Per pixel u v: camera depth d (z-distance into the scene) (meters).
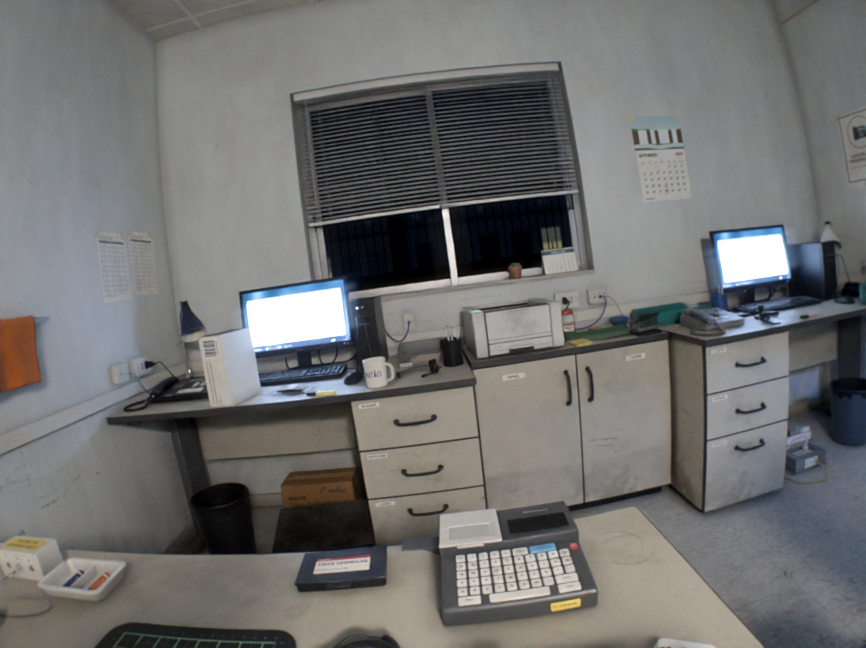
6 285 1.157
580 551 0.468
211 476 2.354
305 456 2.342
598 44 2.170
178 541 1.898
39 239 1.322
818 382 2.315
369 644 0.379
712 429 1.585
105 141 1.732
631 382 1.815
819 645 0.840
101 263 1.678
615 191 2.233
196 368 2.286
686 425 1.740
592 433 1.832
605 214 2.243
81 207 1.565
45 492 1.191
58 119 1.418
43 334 1.309
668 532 1.595
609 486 1.851
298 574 0.526
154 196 2.146
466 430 1.582
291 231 2.251
